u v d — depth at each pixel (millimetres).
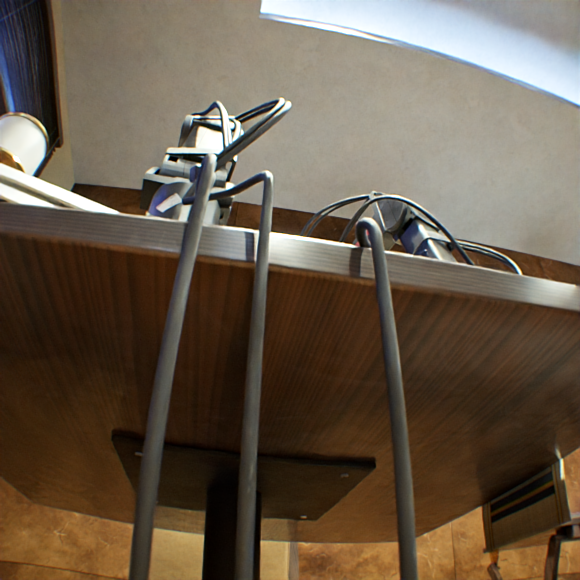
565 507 550
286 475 537
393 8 1813
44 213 264
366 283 283
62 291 289
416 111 1990
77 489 711
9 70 1226
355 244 911
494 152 2134
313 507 665
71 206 298
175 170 415
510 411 429
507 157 2151
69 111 1938
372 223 269
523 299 301
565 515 545
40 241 254
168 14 1617
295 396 392
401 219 776
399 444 185
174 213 352
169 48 1742
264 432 453
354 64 1822
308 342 330
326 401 399
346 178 2297
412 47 1766
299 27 1691
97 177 2259
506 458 545
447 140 2101
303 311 303
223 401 402
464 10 1787
